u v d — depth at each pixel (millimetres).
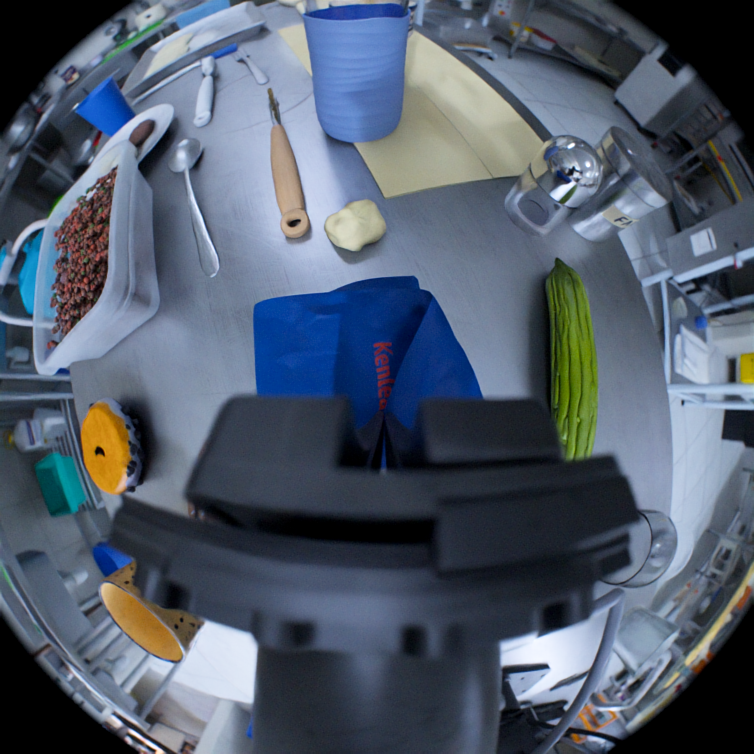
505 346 190
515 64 1173
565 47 985
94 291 147
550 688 208
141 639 105
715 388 544
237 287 190
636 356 191
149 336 189
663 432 189
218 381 188
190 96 201
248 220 192
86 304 136
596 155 100
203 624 142
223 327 189
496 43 1192
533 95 1151
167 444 186
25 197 569
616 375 191
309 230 192
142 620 125
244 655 178
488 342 190
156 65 181
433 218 193
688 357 843
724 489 1053
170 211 193
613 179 120
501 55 1177
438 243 192
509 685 152
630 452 188
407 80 198
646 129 1188
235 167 194
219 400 188
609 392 190
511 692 138
